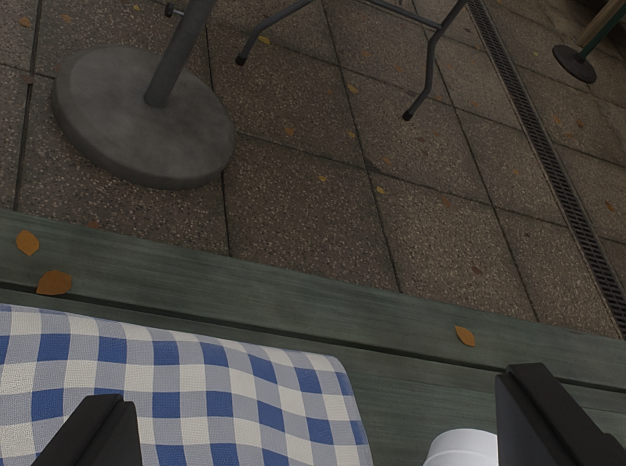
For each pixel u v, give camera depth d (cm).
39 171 180.8
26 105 192.3
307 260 205.8
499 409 12.4
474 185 271.0
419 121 280.4
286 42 270.1
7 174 175.7
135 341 72.4
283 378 78.1
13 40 204.3
